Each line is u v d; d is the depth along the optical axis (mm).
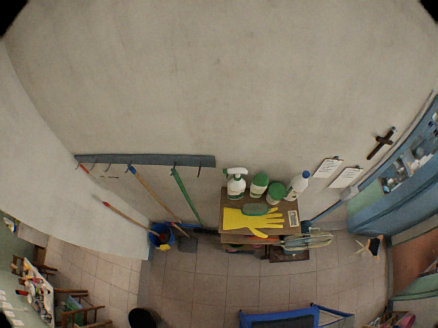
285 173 713
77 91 348
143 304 1430
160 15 212
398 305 773
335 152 550
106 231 1003
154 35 254
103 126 505
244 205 769
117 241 1132
